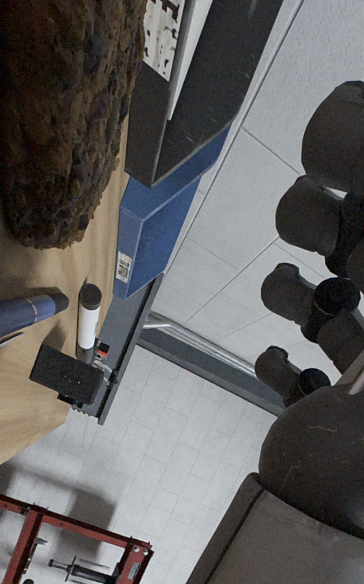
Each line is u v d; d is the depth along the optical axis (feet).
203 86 0.759
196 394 8.265
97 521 8.593
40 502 8.186
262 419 8.769
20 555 6.885
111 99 0.313
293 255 2.801
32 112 0.252
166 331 6.695
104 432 8.064
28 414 0.789
